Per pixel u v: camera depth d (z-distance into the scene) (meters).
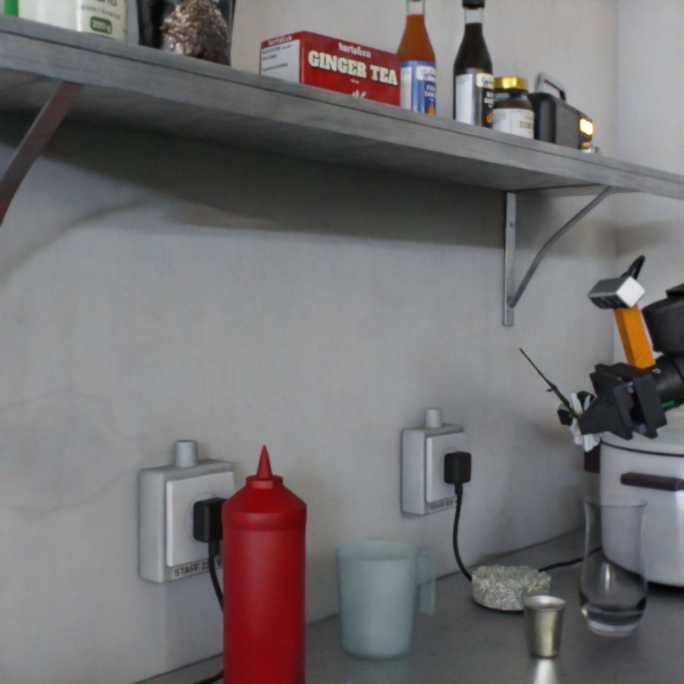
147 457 1.001
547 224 1.575
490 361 1.465
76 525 0.941
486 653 1.074
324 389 1.196
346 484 1.232
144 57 0.686
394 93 1.023
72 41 0.643
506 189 1.461
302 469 1.172
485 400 1.458
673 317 1.058
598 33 1.684
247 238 1.094
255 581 0.912
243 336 1.094
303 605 0.942
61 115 0.752
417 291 1.327
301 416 1.168
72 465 0.936
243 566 0.915
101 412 0.958
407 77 1.102
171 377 1.021
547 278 1.581
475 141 0.990
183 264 1.028
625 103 1.734
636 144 1.723
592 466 1.443
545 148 1.092
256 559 0.911
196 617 1.056
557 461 1.624
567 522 1.656
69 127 0.921
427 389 1.351
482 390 1.452
